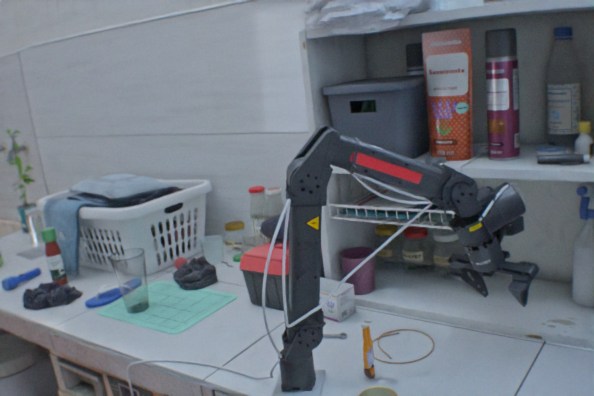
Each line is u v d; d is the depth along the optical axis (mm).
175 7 1729
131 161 2053
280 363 990
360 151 900
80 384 1496
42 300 1493
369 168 909
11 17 2400
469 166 1073
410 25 1103
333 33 1148
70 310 1476
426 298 1263
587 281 1118
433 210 1136
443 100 1124
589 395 886
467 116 1108
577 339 1028
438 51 1120
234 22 1607
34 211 2179
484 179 1302
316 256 935
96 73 2030
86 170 2233
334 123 1224
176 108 1841
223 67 1677
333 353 1116
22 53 2280
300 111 1559
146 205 1574
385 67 1367
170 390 1138
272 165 1672
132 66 1908
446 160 1145
